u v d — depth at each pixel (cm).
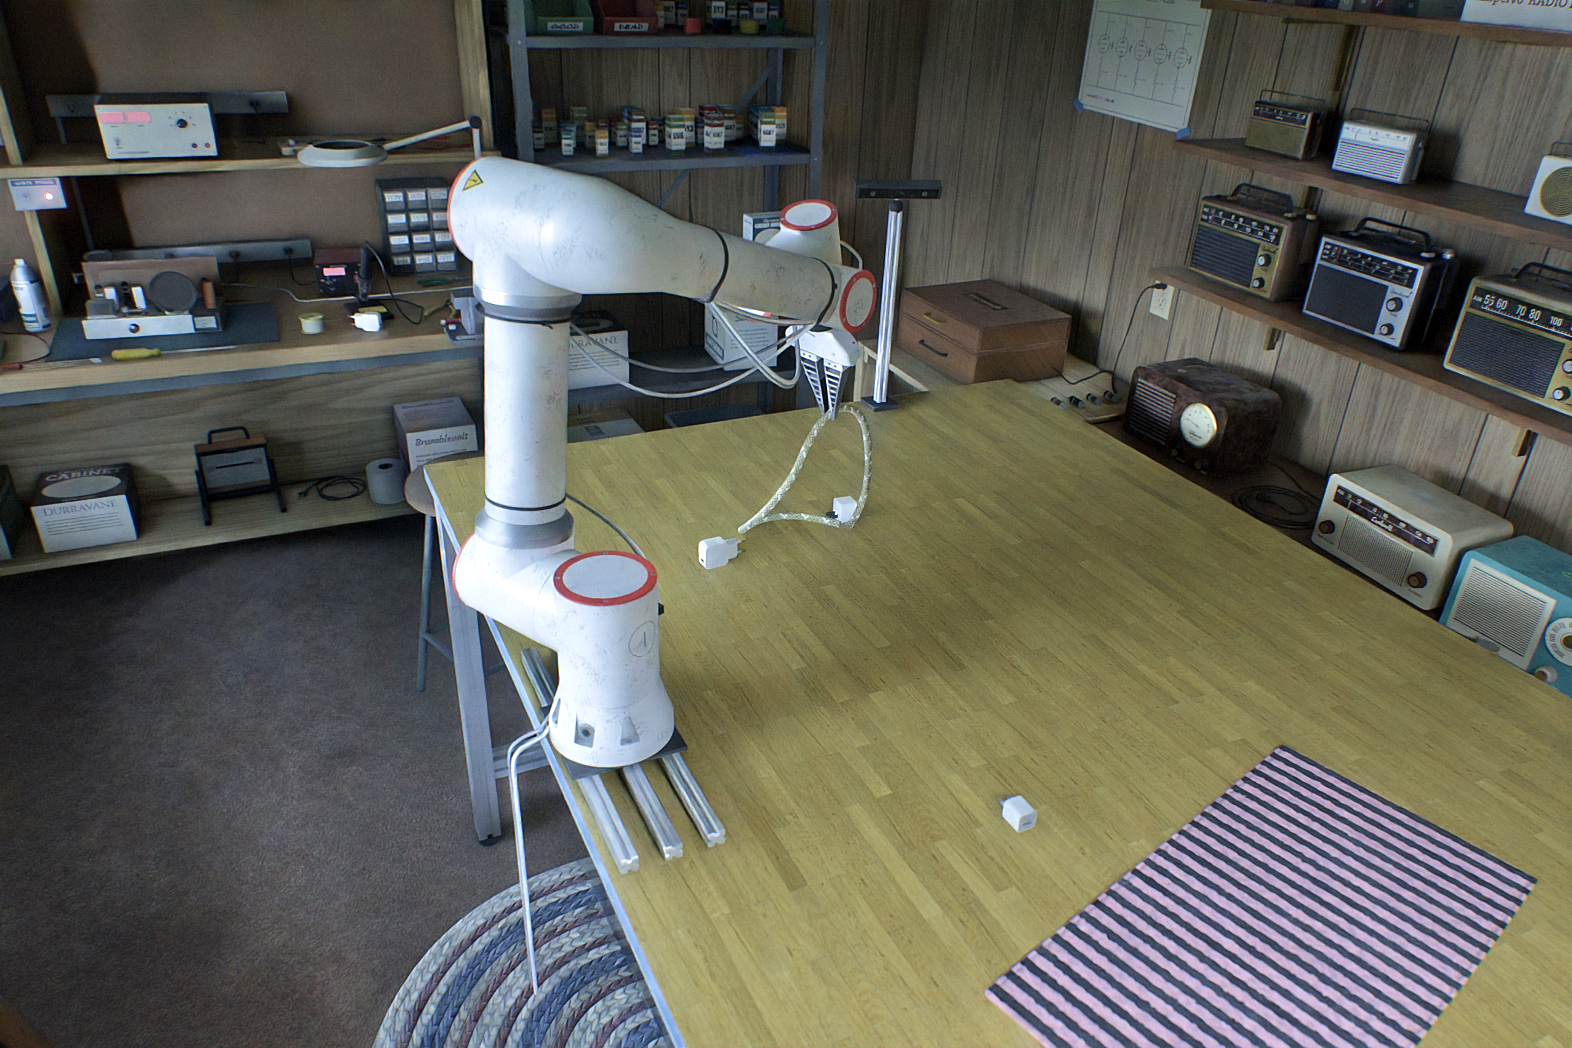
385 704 283.5
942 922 113.7
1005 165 339.8
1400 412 231.1
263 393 327.2
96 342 259.3
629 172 349.3
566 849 241.9
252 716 277.1
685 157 320.9
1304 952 111.6
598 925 223.0
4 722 271.5
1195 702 148.3
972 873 119.8
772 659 153.2
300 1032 200.0
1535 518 209.0
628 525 185.5
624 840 119.2
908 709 144.6
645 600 122.7
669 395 139.6
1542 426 179.8
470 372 349.8
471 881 232.8
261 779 257.6
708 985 105.8
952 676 151.4
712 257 116.7
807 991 105.7
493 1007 205.3
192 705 280.0
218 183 302.3
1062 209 318.8
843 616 163.5
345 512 325.7
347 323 279.0
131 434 317.5
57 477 307.7
